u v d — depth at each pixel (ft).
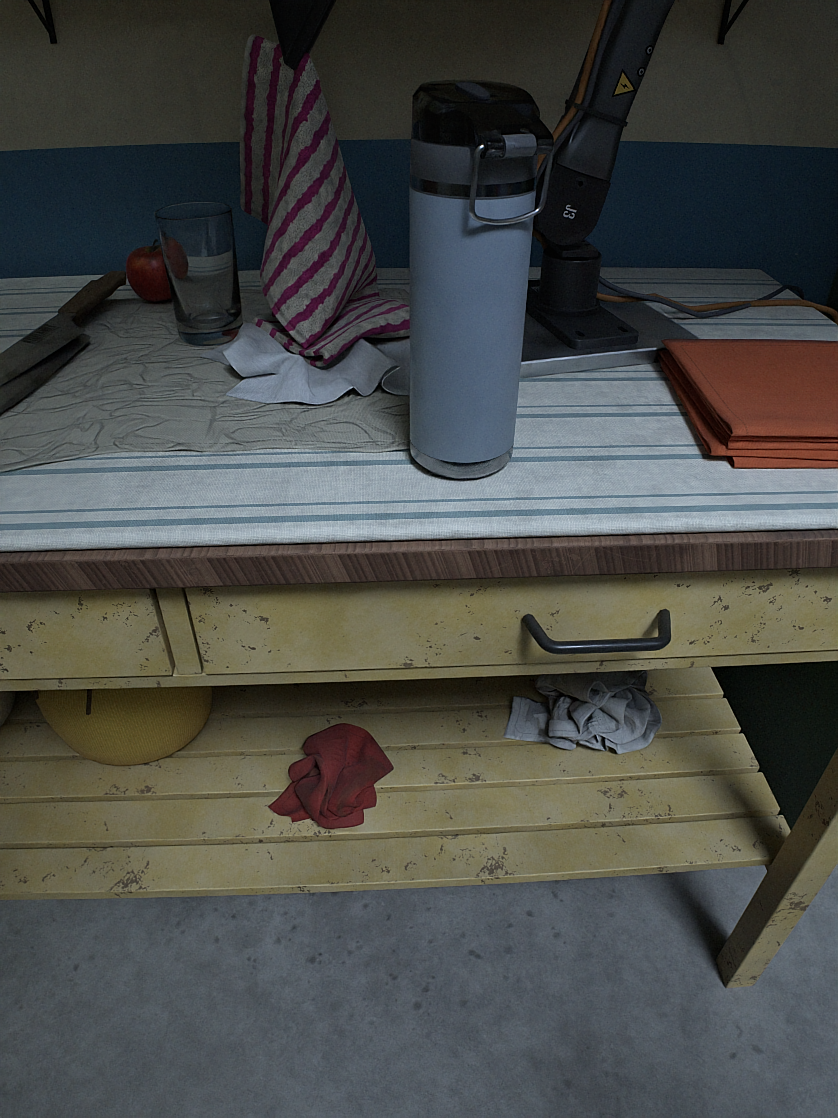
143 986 3.478
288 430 2.036
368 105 2.963
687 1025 3.351
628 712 3.408
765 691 4.268
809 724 3.813
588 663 2.059
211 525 1.686
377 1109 3.085
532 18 2.806
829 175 3.205
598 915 3.785
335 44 2.826
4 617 1.829
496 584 1.851
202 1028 3.334
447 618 1.911
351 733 3.355
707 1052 3.256
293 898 3.852
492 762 3.447
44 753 3.454
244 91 2.247
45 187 3.068
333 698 3.753
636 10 2.020
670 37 2.862
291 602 1.850
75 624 1.855
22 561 1.653
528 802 3.276
